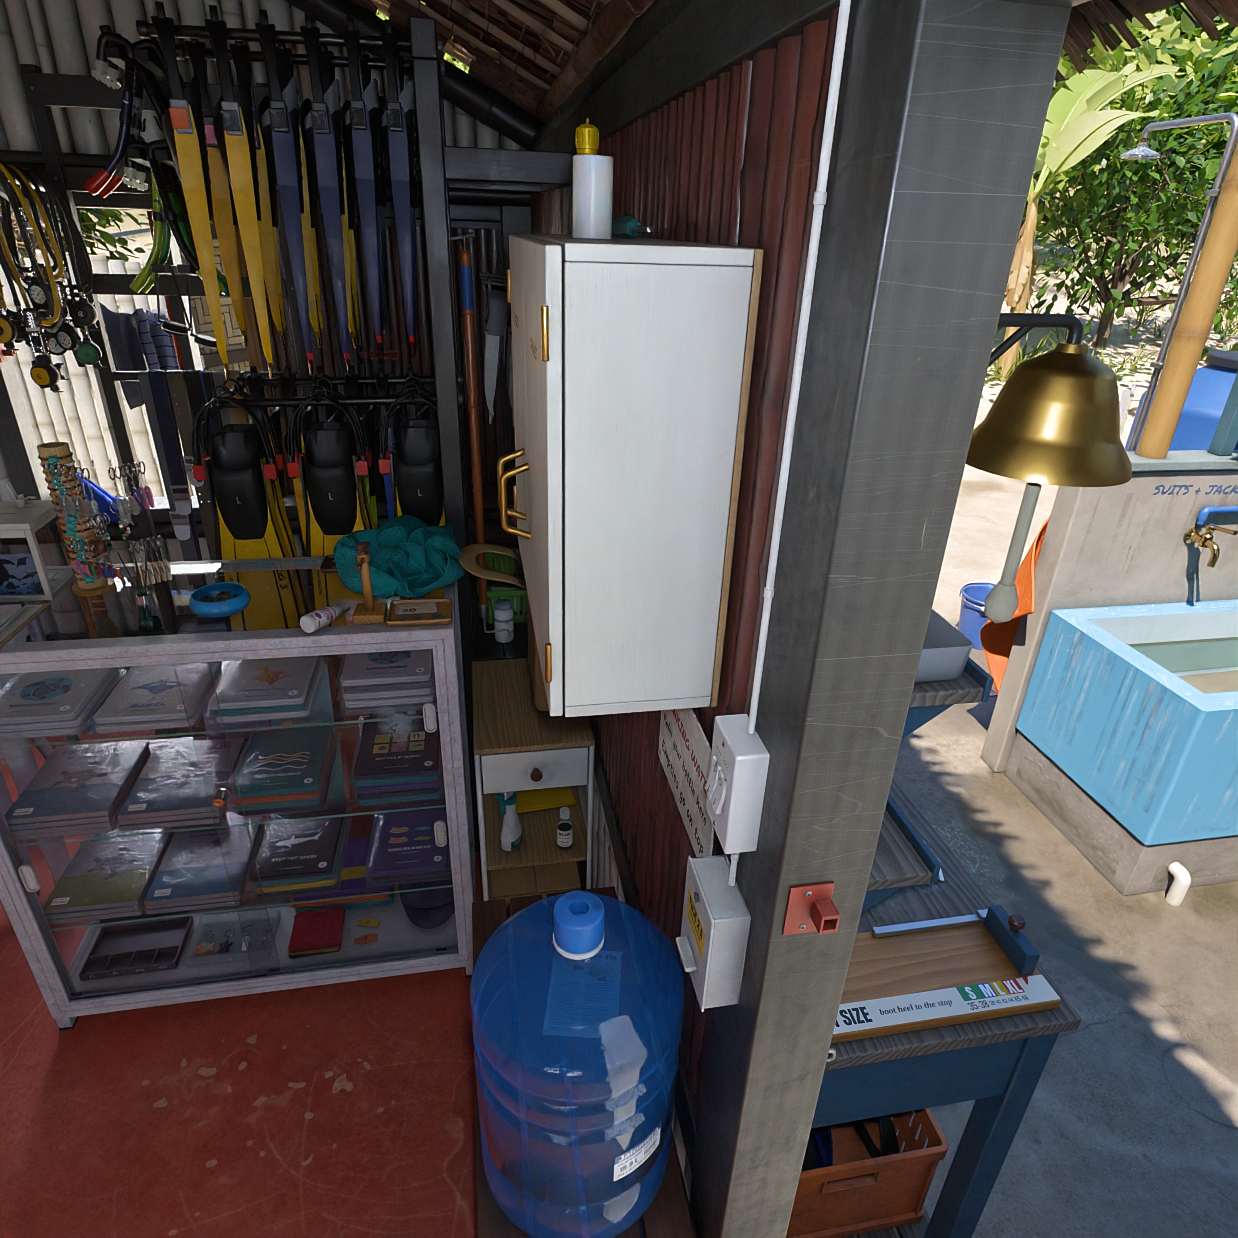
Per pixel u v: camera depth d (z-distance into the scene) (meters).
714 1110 0.970
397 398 1.944
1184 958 2.197
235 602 1.604
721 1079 0.931
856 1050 1.080
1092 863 2.514
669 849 1.163
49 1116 1.719
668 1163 1.143
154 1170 1.629
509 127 2.745
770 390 0.684
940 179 0.466
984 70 0.444
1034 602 2.671
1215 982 2.129
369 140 1.655
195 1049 1.866
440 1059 1.864
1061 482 0.587
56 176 2.379
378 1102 1.769
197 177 1.626
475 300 3.067
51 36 2.475
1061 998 1.164
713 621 0.821
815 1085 0.865
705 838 0.929
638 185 1.153
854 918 0.752
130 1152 1.658
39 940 1.769
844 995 1.133
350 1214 1.568
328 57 1.813
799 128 0.602
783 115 0.636
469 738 2.283
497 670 2.079
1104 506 2.484
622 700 0.844
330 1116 1.738
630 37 1.166
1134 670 2.300
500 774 1.804
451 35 2.658
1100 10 0.922
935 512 0.568
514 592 2.304
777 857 0.708
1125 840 2.378
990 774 2.924
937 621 0.883
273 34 1.566
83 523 1.639
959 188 0.471
